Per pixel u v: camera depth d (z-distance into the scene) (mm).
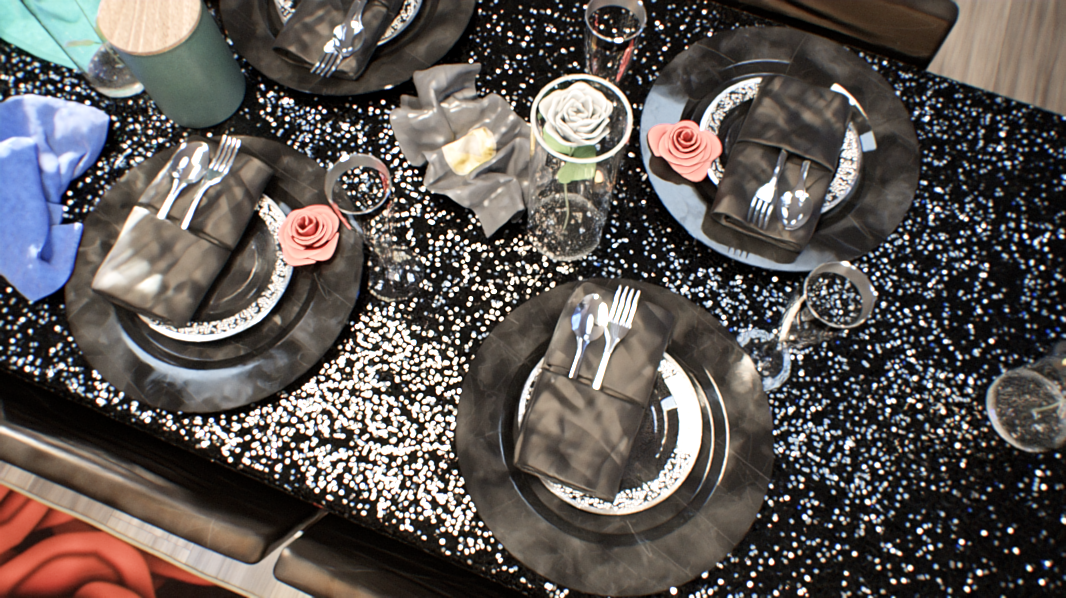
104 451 804
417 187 913
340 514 797
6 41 979
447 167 892
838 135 896
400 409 825
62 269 850
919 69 970
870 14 975
